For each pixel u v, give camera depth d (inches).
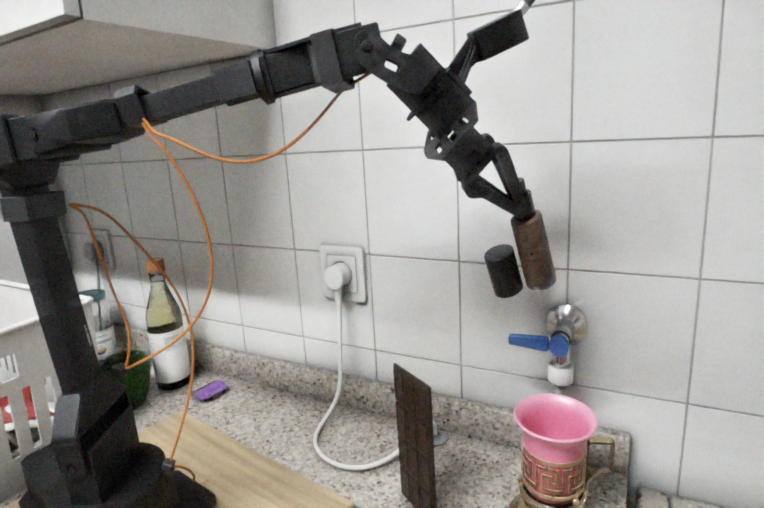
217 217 35.10
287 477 25.26
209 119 33.37
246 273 34.95
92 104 16.16
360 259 29.61
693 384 22.57
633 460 24.72
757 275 20.42
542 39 22.40
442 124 17.58
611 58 21.24
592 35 21.39
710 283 21.35
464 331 27.69
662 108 20.74
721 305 21.32
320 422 30.06
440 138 17.76
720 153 20.11
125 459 21.21
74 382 19.06
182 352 35.91
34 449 26.30
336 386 32.44
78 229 44.19
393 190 27.84
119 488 20.12
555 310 24.70
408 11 25.10
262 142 31.60
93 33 21.38
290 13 28.46
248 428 30.60
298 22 28.34
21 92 39.32
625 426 24.54
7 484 25.18
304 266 32.22
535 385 26.39
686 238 21.41
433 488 21.44
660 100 20.71
